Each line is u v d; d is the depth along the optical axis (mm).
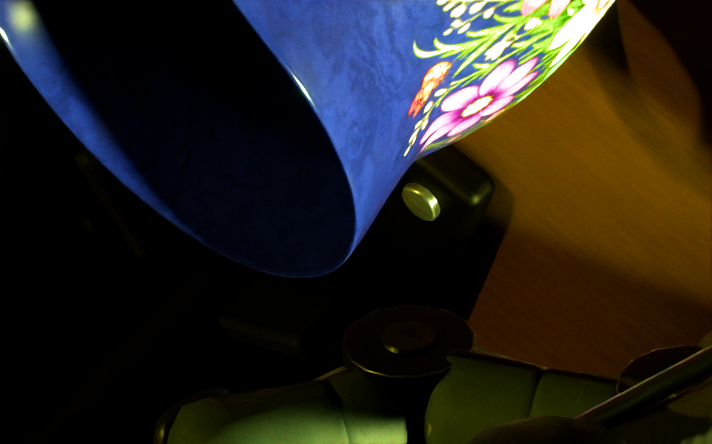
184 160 370
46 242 737
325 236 345
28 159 726
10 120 728
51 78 368
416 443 210
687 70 437
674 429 161
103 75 371
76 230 752
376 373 207
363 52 299
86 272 797
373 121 303
